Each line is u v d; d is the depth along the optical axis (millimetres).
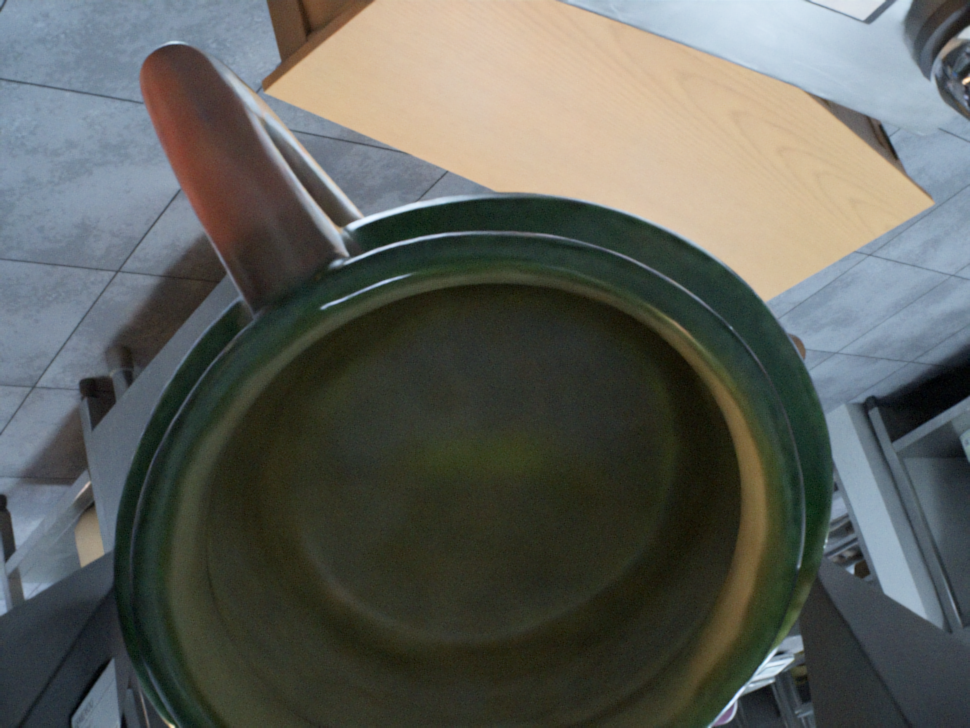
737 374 113
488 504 179
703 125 1544
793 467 113
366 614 180
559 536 180
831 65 614
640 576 178
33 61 1710
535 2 1245
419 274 118
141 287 2343
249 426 156
